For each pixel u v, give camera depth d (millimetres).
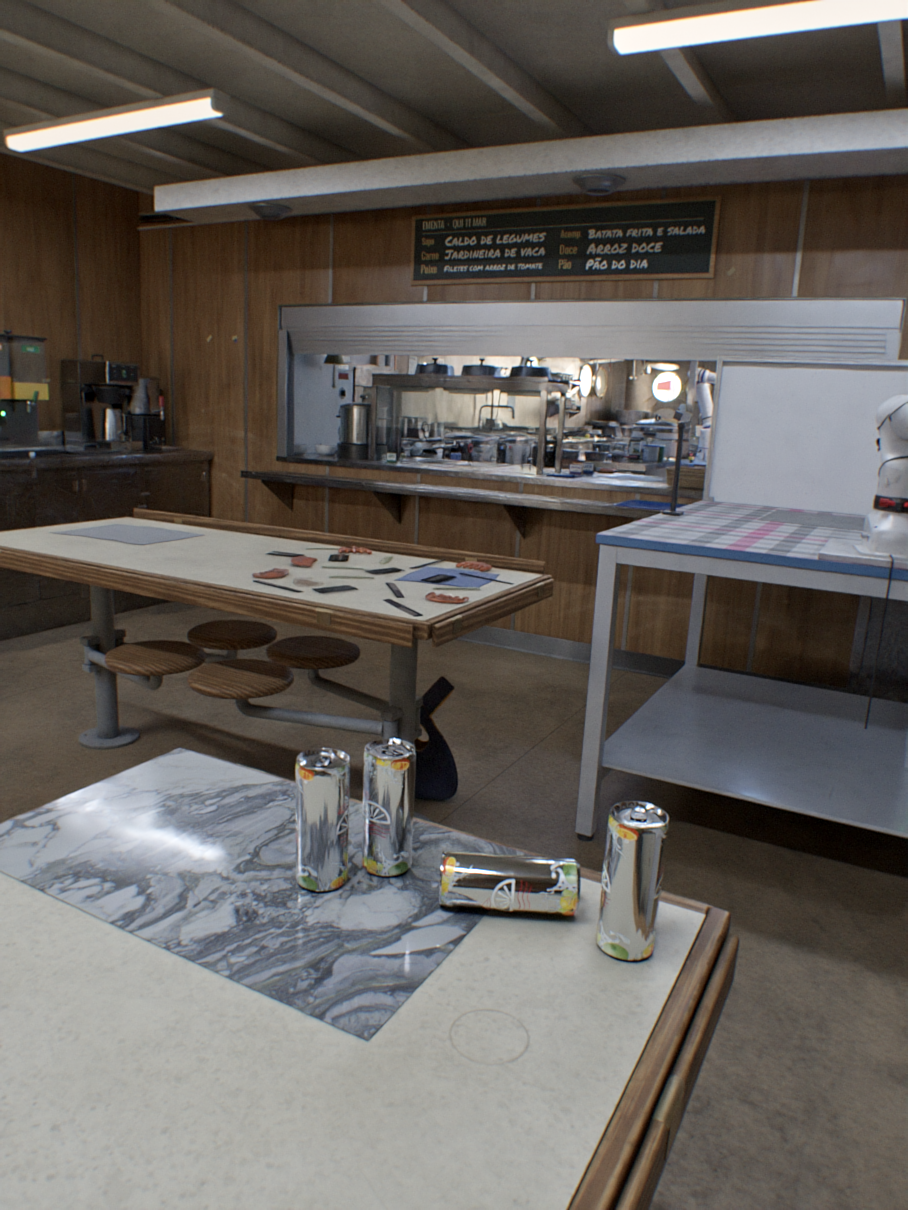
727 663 4019
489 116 3634
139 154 4413
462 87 3310
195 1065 625
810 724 2913
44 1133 557
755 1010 1830
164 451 5087
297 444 5313
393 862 885
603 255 3939
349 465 4827
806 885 2342
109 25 2837
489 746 3229
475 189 3494
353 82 3211
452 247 4287
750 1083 1622
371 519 4830
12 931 770
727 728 2843
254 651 4301
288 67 2823
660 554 2282
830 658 3795
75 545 2727
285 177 3753
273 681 2446
